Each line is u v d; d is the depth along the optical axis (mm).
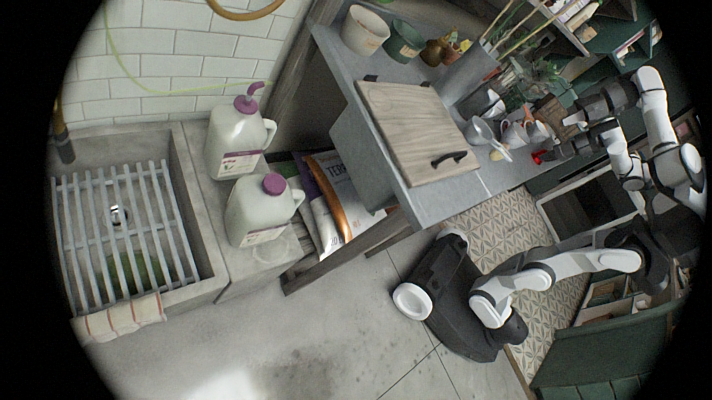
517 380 1692
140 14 511
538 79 1057
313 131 1323
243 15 567
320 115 1228
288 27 740
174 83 719
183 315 953
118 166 830
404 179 603
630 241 926
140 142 796
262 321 1095
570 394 1498
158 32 571
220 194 816
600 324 1876
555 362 1809
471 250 2022
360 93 650
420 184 608
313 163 1110
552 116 801
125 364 780
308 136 1344
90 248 755
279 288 1191
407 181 598
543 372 1776
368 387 1194
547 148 1166
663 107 641
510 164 957
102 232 794
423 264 1538
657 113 642
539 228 2794
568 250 1156
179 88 742
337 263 836
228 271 737
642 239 875
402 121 678
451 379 1439
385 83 715
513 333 1386
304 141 1369
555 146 1024
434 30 988
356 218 1129
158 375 824
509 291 1309
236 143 704
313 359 1131
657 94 635
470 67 780
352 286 1383
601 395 1359
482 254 2072
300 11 722
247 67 799
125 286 691
